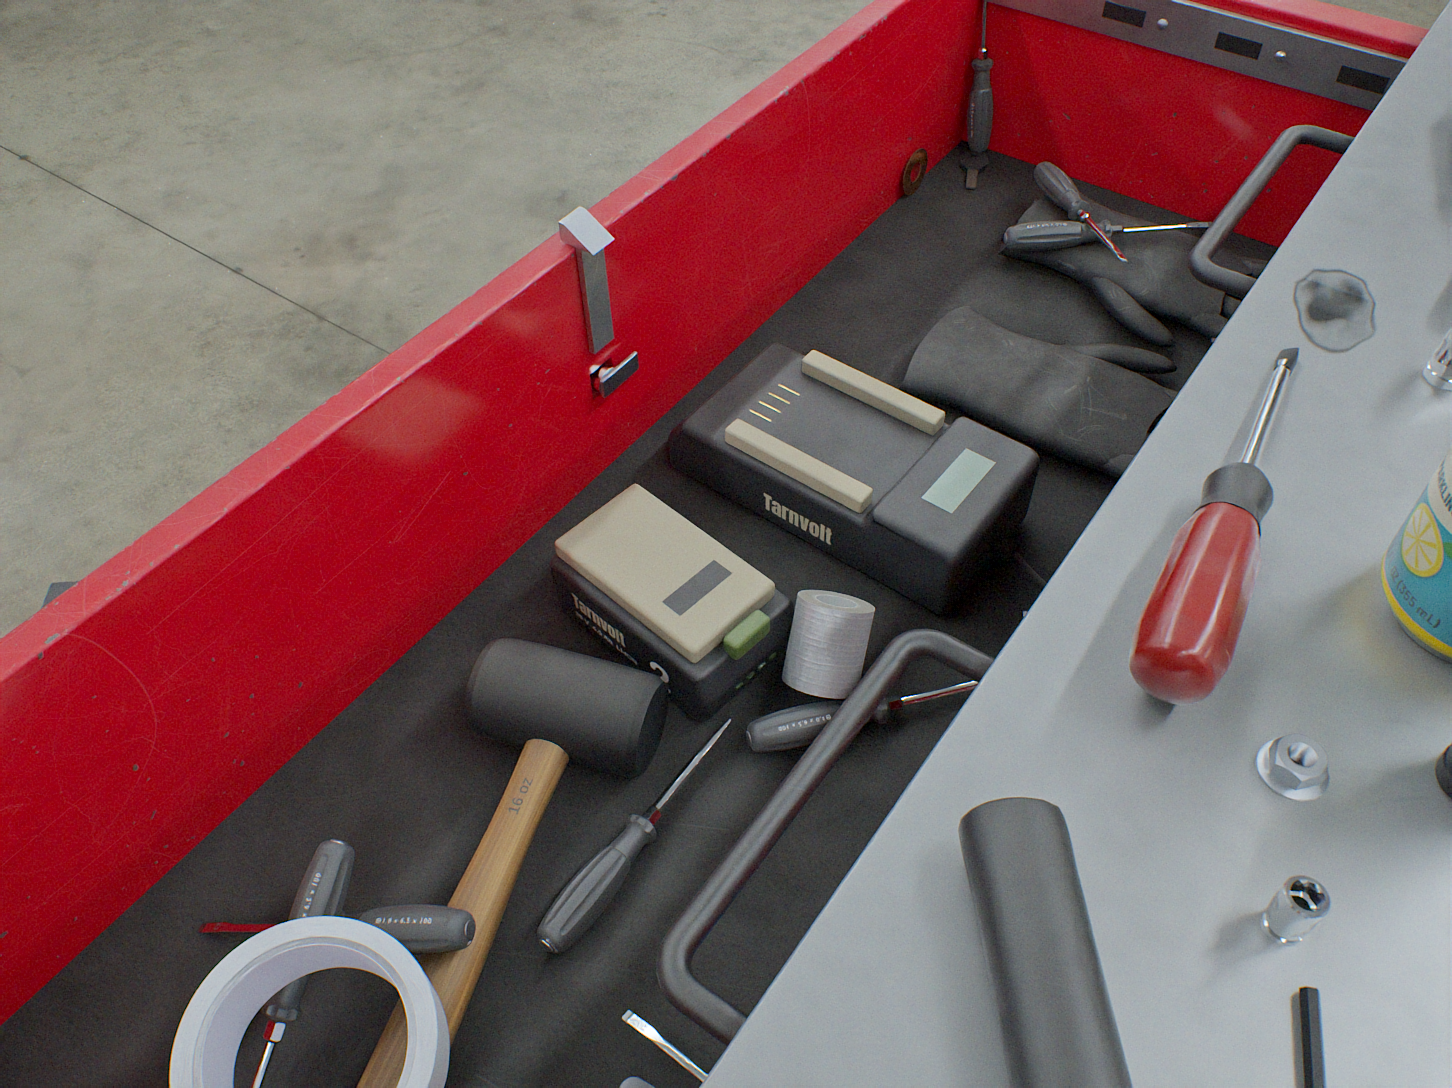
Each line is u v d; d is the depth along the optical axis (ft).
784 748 2.049
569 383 2.291
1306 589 1.441
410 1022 1.532
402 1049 1.662
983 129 3.255
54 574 6.483
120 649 1.661
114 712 1.703
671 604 2.060
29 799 1.645
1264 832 1.232
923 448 2.347
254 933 1.844
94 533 6.678
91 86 10.025
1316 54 2.673
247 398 7.405
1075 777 1.277
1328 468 1.575
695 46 10.331
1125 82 2.998
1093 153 3.174
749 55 10.210
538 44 10.397
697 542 2.154
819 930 1.170
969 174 3.255
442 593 2.249
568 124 9.506
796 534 2.384
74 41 10.562
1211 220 3.095
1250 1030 1.101
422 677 2.197
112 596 1.612
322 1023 1.785
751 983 1.815
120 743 1.739
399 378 1.896
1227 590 1.305
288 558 1.860
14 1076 1.742
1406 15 10.514
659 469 2.543
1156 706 1.334
